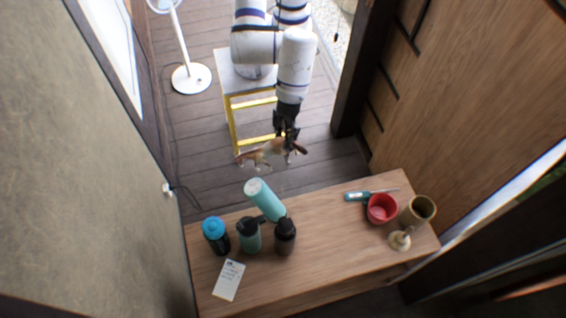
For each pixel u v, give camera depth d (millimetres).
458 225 1572
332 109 2560
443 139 1477
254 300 1270
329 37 2898
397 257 1346
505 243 1076
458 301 1994
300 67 1023
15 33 703
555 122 964
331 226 1402
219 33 2913
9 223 543
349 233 1389
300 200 1453
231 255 1345
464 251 1292
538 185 2274
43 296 583
